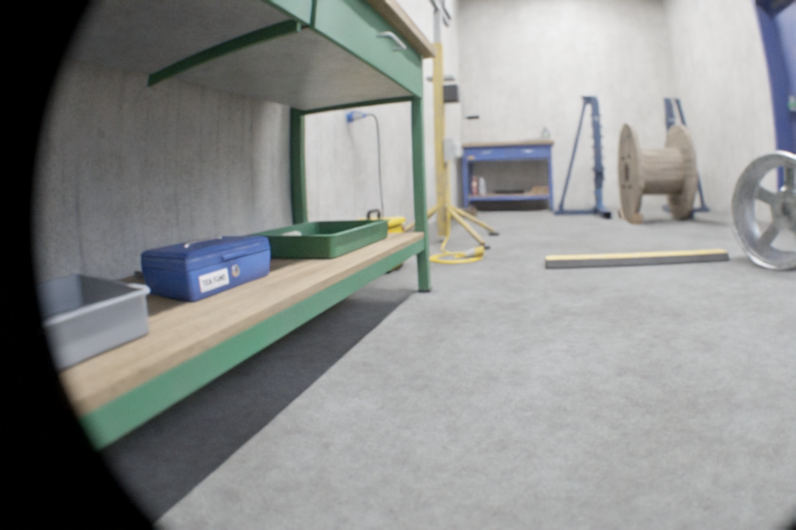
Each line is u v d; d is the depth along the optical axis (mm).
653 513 344
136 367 281
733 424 482
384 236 1280
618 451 491
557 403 659
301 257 950
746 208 1620
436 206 2684
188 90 972
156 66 638
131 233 770
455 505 407
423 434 578
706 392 605
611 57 5384
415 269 1880
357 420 611
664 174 3314
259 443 500
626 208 3653
